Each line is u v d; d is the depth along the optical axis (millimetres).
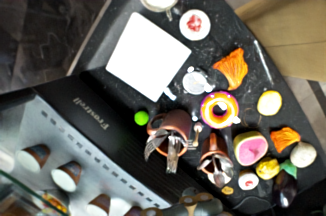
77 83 434
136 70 426
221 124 456
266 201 650
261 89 427
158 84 441
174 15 358
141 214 101
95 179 441
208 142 496
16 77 1190
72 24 938
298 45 334
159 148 426
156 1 334
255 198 647
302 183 579
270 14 363
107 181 437
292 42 350
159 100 482
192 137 533
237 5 801
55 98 352
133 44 390
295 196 461
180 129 390
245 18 544
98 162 402
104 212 421
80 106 401
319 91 975
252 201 658
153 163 497
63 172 358
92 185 459
